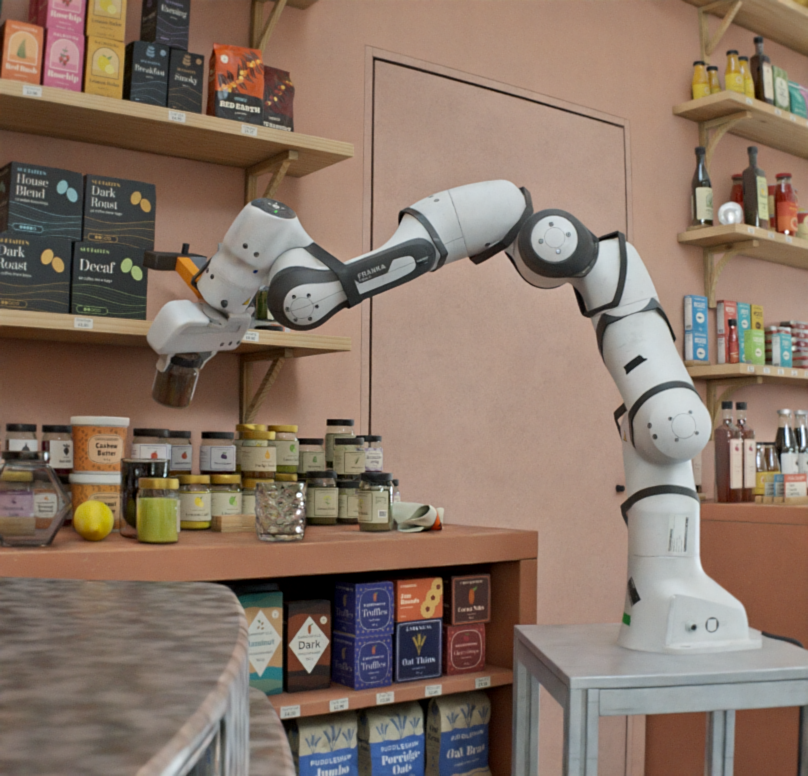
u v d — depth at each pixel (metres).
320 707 1.649
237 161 2.244
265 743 0.744
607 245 1.631
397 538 1.751
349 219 2.462
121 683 0.514
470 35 2.723
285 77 2.256
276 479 2.104
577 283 1.644
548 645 1.623
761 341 3.064
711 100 3.068
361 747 1.787
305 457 2.156
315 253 1.637
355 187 2.478
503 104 2.775
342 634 1.761
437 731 1.852
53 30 1.855
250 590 1.803
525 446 2.741
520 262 1.638
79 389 2.057
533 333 2.783
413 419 2.535
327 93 2.448
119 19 1.931
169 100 1.996
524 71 2.829
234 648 0.621
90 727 0.426
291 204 2.372
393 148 2.552
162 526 1.557
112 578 1.457
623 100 3.061
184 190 2.219
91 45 1.898
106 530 1.580
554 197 2.863
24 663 0.551
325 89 2.445
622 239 1.628
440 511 1.974
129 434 2.113
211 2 2.280
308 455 2.156
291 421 2.338
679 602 1.553
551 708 2.743
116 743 0.404
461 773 1.857
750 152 3.138
